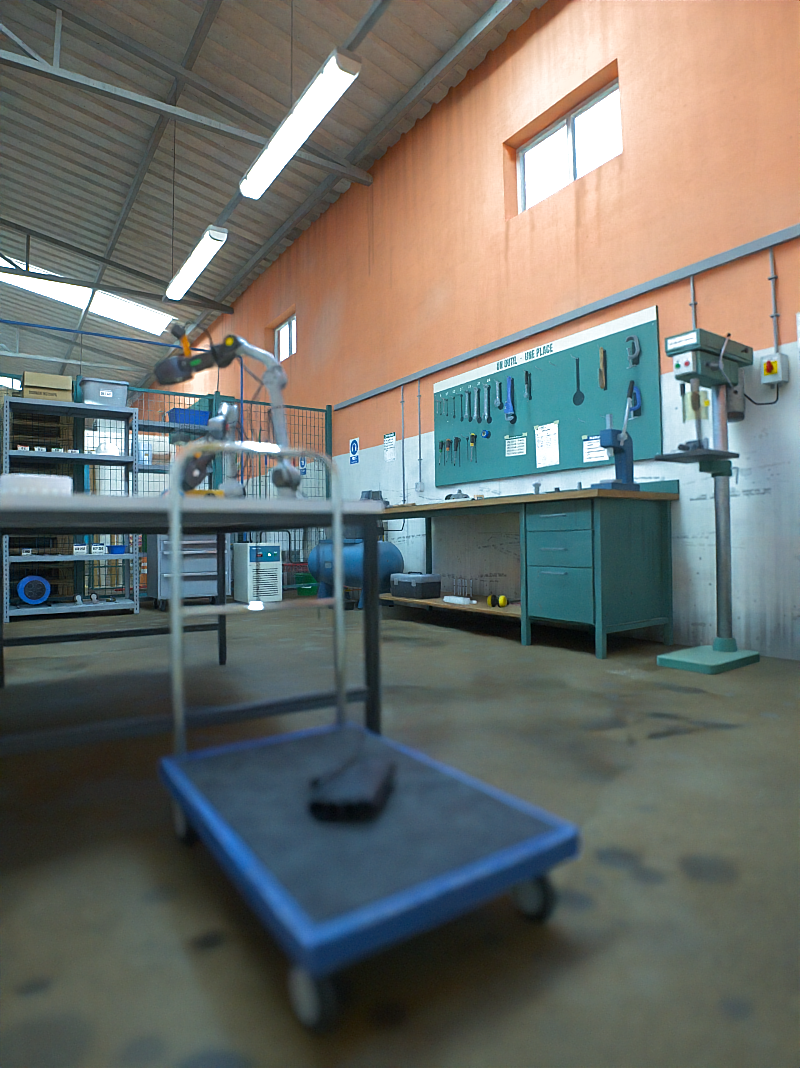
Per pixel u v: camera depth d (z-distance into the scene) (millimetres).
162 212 7696
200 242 4347
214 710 1480
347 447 6732
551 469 4267
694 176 3377
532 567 3504
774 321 3016
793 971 824
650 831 1266
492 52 4758
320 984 725
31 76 5617
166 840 1257
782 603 3016
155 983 832
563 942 916
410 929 761
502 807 1030
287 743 1378
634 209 3711
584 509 3195
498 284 4732
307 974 682
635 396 3702
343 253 6812
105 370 14402
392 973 856
